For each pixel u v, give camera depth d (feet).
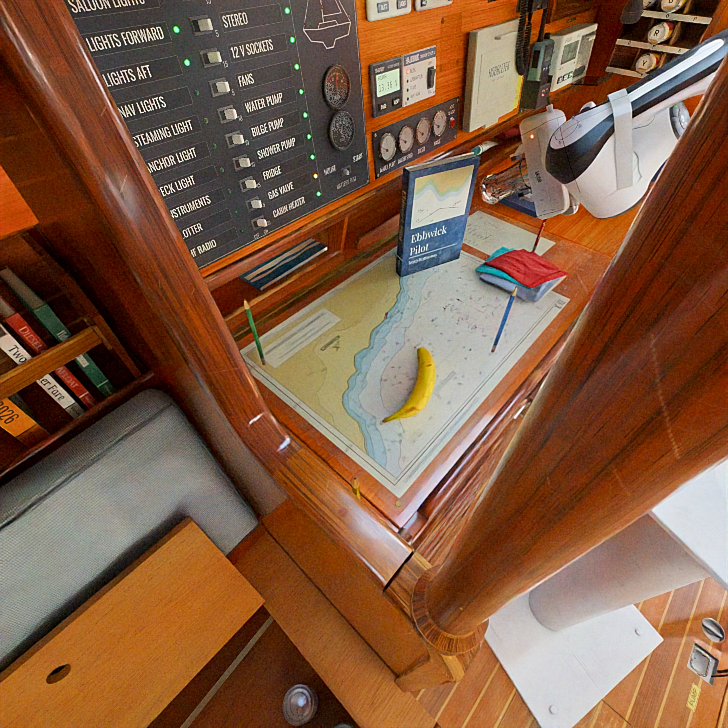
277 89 1.901
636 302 0.219
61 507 1.882
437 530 2.460
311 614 3.042
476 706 3.486
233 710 3.370
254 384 1.314
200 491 2.506
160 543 2.215
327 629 2.979
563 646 3.732
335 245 3.233
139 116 1.548
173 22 1.499
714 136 0.169
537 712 3.428
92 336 2.086
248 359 2.475
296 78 1.946
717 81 0.172
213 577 2.575
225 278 2.114
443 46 2.593
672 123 1.902
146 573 2.186
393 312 2.758
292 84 1.945
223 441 1.994
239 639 3.631
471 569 0.588
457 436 2.119
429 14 2.394
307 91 2.018
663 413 0.233
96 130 0.813
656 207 0.204
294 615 3.038
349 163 2.425
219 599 2.690
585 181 2.007
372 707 2.691
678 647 3.764
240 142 1.846
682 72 1.647
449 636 0.920
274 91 1.894
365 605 1.831
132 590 2.158
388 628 1.742
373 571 1.117
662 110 1.745
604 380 0.255
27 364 1.915
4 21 0.680
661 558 2.230
